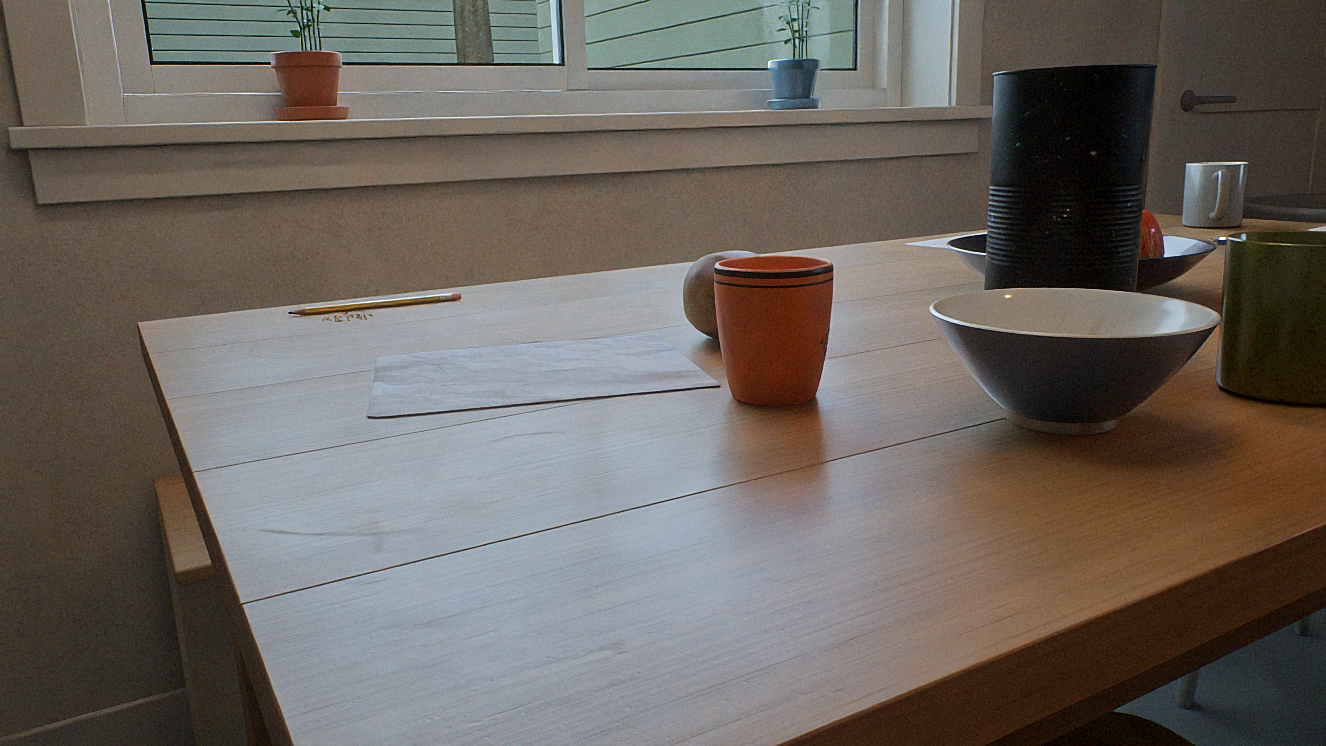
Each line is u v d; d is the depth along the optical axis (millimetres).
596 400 638
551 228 1692
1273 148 2746
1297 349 566
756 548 405
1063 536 407
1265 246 567
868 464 501
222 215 1429
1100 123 620
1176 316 560
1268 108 2685
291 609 366
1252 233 621
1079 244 639
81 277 1355
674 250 1824
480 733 286
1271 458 491
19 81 1265
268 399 667
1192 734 1494
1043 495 452
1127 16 2327
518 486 486
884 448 525
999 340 505
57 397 1368
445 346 818
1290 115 2757
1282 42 2672
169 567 1307
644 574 385
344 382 707
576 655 327
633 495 469
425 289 1602
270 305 1486
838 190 1991
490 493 478
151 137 1335
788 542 410
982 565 383
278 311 1015
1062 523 420
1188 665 503
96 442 1403
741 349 602
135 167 1350
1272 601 402
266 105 1559
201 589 1159
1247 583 389
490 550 412
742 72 2041
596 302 1006
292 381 716
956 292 995
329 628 350
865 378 671
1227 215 1458
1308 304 558
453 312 976
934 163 2108
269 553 416
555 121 1622
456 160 1572
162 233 1395
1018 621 340
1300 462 484
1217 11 2505
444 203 1590
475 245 1630
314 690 311
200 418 626
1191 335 487
